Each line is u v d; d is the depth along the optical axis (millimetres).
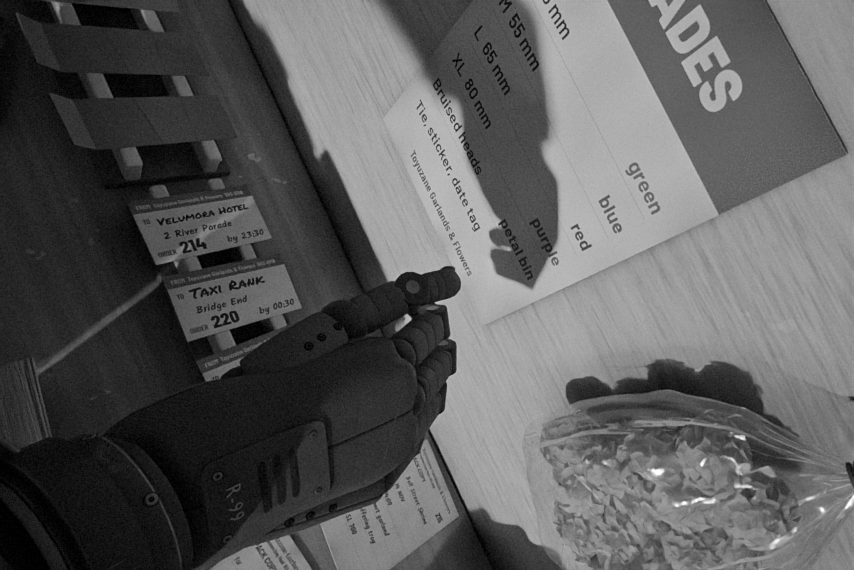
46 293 375
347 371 186
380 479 212
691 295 294
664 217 286
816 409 264
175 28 517
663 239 290
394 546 469
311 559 423
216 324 404
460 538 516
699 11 244
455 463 525
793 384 269
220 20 555
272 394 169
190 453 148
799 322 258
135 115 423
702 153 262
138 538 127
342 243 556
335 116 495
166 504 139
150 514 134
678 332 307
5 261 367
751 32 232
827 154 225
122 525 126
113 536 124
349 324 205
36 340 362
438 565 491
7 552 113
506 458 462
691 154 266
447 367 246
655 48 263
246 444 158
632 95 279
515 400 430
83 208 409
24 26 385
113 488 129
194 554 153
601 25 280
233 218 444
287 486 170
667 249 296
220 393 162
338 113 490
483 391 457
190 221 420
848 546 273
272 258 453
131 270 415
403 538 477
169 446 147
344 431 184
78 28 419
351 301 213
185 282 400
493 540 518
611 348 345
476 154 372
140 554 127
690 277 291
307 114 530
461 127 375
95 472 129
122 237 420
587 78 294
